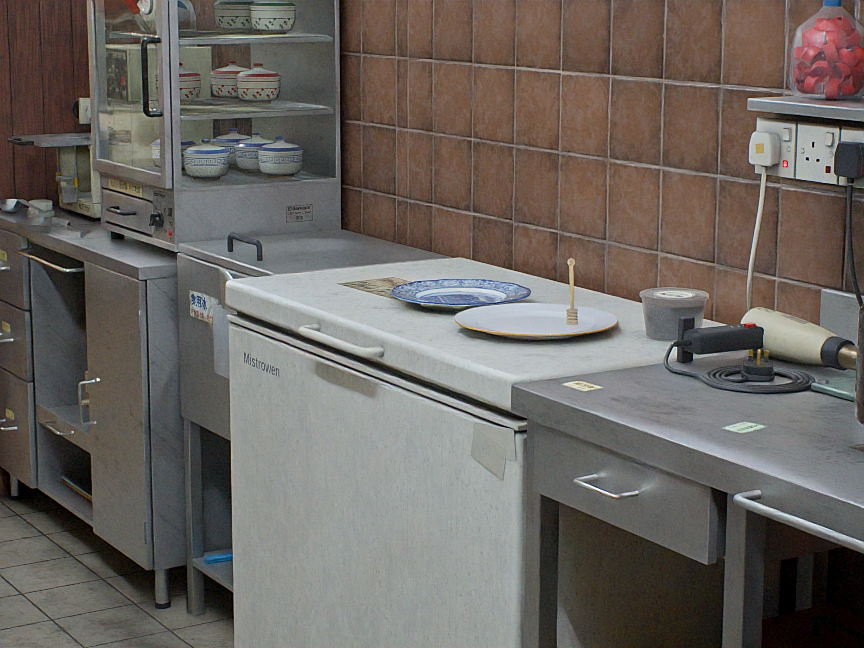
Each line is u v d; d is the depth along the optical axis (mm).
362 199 4174
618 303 3222
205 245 3922
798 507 2107
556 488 2536
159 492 4071
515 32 3583
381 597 3058
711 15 3079
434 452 2862
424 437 2884
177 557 4122
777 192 2983
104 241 4317
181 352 3992
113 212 4203
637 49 3258
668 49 3184
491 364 2726
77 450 4766
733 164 3068
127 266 4010
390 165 4046
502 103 3642
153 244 4106
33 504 4936
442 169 3861
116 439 4171
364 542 3090
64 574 4372
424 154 3917
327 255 3793
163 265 3985
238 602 3560
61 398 4718
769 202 3001
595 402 2492
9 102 4837
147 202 4114
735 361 2753
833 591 2963
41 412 4650
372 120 4094
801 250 2948
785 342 2712
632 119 3290
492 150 3690
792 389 2552
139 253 4141
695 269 3180
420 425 2891
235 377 3469
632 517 2392
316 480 3221
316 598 3267
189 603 4106
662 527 2339
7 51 4812
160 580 4129
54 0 4857
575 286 3399
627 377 2643
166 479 4075
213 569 4000
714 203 3120
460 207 3815
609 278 3396
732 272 3098
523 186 3608
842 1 2816
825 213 2893
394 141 4021
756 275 3049
